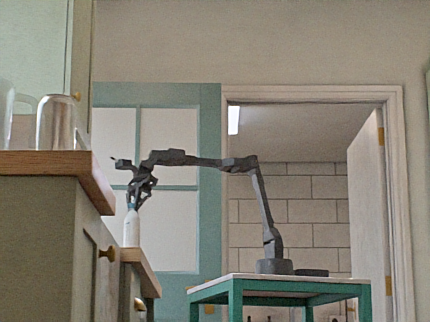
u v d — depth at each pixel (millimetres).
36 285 1352
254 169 2980
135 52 4589
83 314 1515
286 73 4560
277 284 2683
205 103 4351
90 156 1392
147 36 4612
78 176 1401
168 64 4572
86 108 3273
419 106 4514
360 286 2773
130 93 4351
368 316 2755
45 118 1487
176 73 4559
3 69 2861
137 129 4308
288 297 3166
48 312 1341
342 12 4648
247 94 4514
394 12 4648
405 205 4363
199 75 4556
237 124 6844
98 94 4343
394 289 4310
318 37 4611
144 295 3095
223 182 4398
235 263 7822
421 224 4357
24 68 2862
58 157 1391
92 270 1622
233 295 2626
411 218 4365
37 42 2885
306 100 4531
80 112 3127
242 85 4543
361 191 4980
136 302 2383
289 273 2896
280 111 6617
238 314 2617
